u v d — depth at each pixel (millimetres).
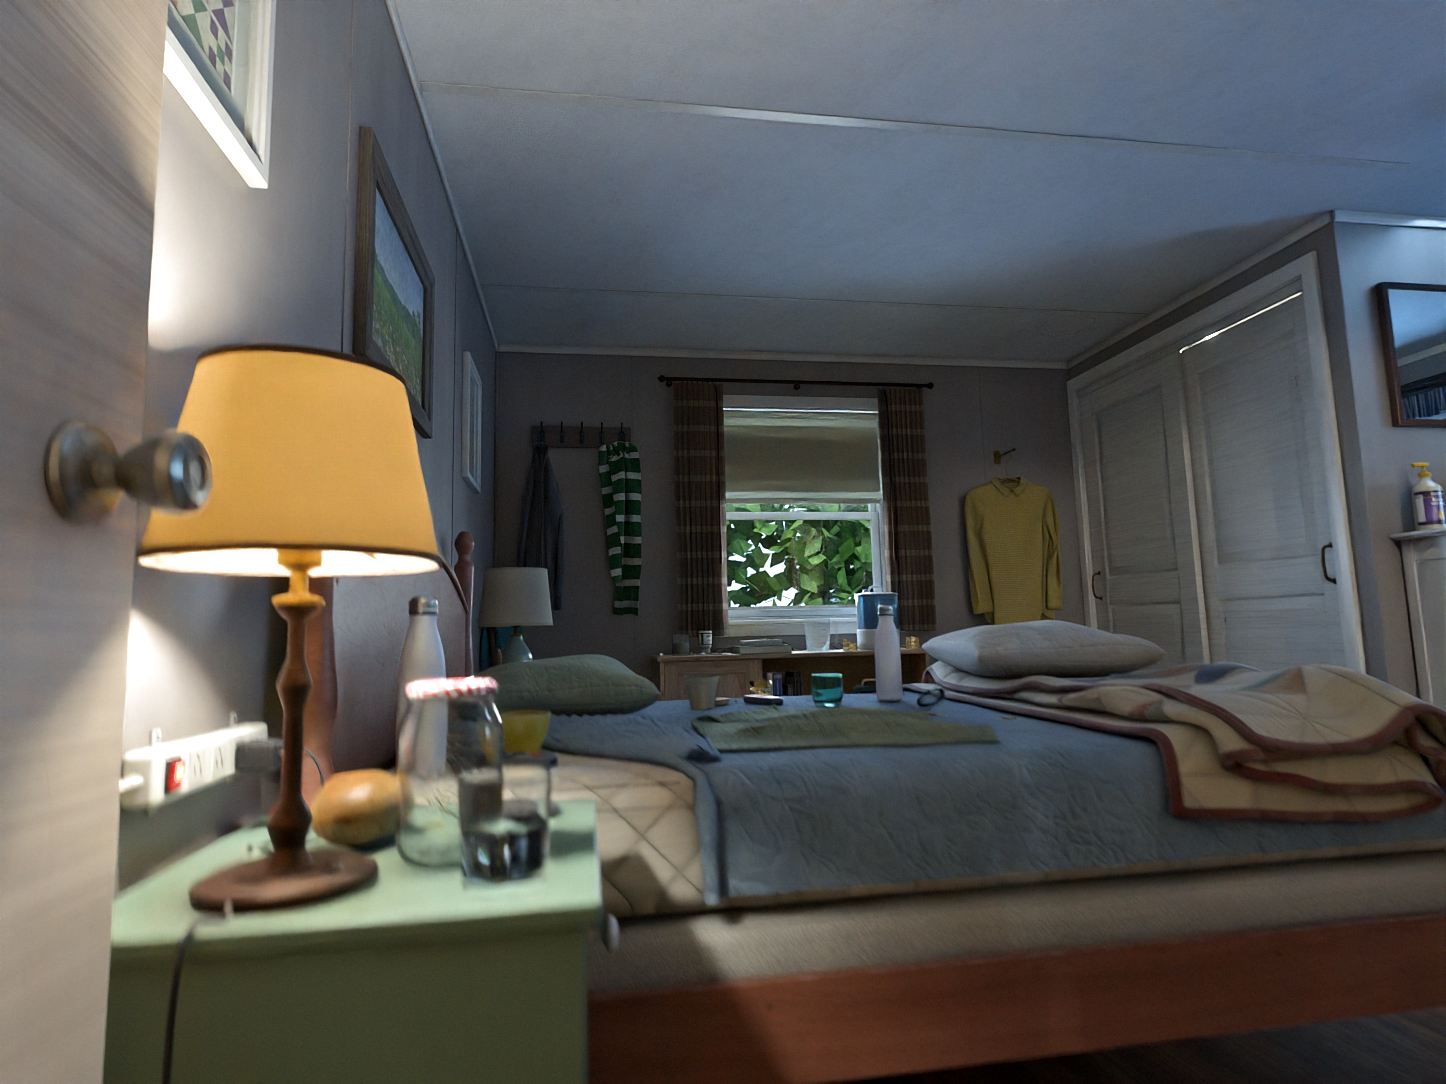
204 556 788
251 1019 619
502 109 2194
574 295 3397
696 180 2561
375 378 732
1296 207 2827
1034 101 2219
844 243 3003
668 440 4001
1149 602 3808
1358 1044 1581
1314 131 2389
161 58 600
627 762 1284
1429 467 2790
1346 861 1392
